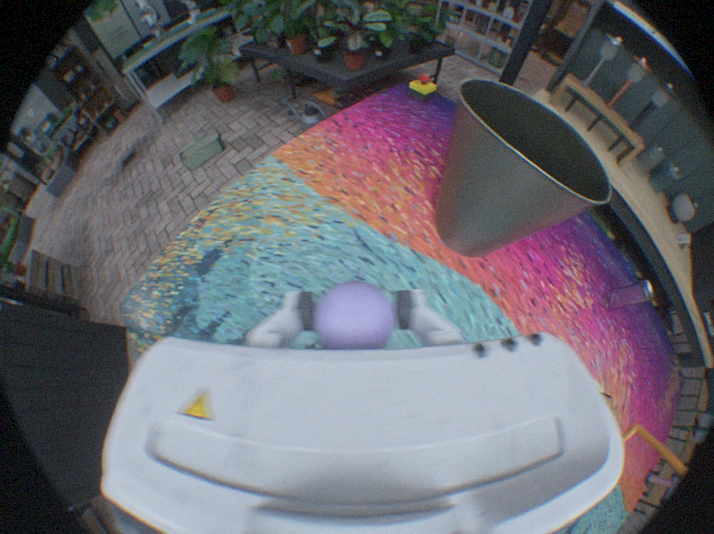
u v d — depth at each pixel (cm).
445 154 56.9
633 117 39.8
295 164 55.3
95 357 74.0
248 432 5.3
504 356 7.5
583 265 47.1
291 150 57.1
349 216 50.3
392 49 131.2
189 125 171.3
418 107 64.0
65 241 132.6
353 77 109.1
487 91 26.5
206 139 145.8
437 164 55.6
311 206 51.1
